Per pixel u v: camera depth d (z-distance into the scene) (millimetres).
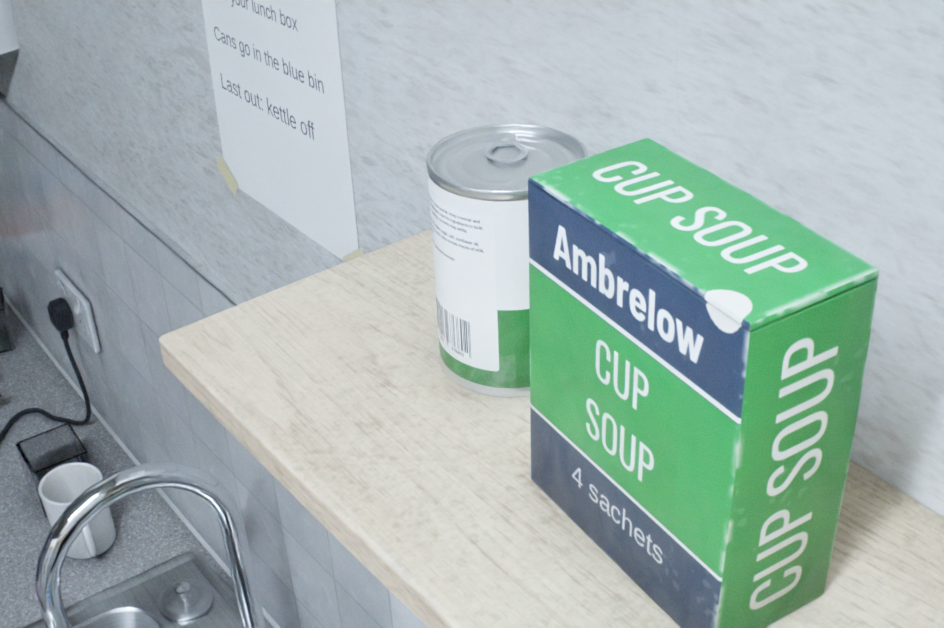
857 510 511
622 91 586
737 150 536
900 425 509
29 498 1581
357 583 1103
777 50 494
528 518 523
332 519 540
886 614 457
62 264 1601
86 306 1536
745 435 392
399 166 788
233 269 1096
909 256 474
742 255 402
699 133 552
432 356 631
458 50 687
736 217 425
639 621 467
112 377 1583
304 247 953
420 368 623
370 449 569
